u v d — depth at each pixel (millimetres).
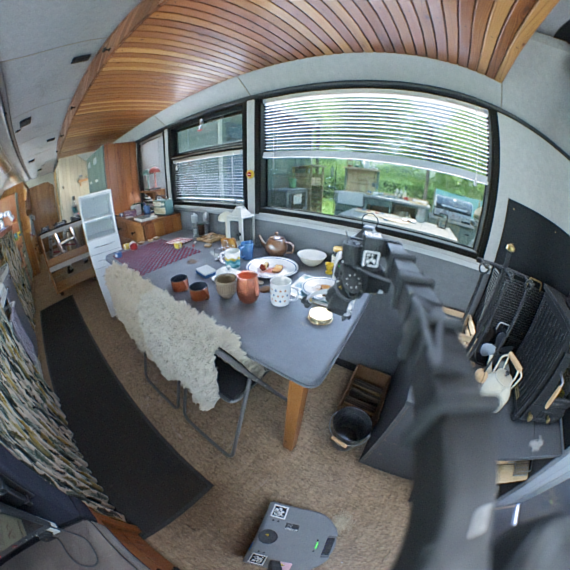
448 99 569
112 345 1585
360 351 1365
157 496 661
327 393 1304
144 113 1351
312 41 558
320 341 686
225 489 768
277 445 1002
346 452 942
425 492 68
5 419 189
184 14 296
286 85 943
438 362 128
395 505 611
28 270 2284
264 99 1074
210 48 595
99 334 1684
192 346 593
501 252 678
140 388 1259
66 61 315
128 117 1334
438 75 494
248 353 666
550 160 277
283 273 1106
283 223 1344
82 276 2578
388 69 615
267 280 1051
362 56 607
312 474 848
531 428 270
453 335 157
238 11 340
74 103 775
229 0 263
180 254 1359
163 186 1997
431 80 545
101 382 1231
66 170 2709
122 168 1992
